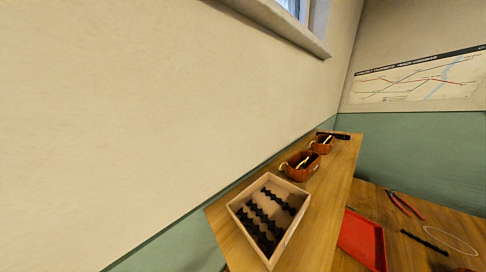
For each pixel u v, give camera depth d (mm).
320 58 530
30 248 120
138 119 153
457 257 363
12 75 93
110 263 172
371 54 891
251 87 278
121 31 125
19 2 88
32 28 94
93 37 114
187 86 183
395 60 822
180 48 164
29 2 91
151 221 198
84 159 130
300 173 289
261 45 266
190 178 228
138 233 188
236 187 324
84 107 121
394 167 1077
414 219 479
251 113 302
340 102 1172
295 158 369
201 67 190
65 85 110
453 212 486
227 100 241
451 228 435
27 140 104
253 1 191
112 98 133
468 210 867
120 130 144
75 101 116
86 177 134
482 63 621
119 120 141
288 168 310
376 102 980
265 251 175
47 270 132
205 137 228
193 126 206
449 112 754
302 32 305
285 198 264
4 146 98
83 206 139
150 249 209
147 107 156
